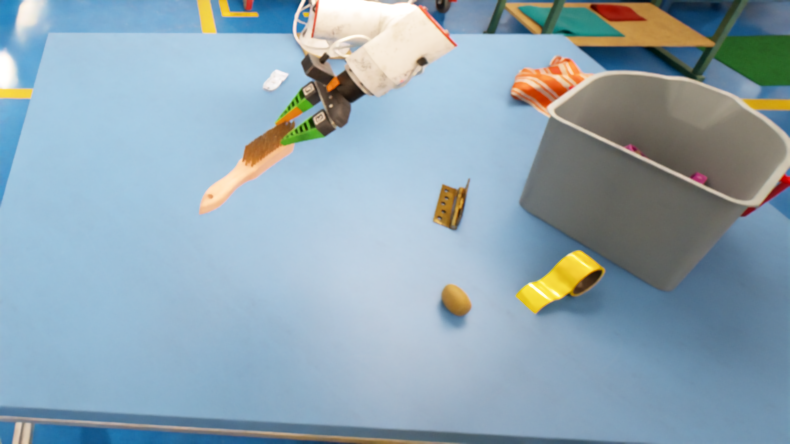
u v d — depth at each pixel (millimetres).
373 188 1292
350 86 906
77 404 921
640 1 3504
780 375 919
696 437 849
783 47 3021
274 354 979
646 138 1237
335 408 902
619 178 1037
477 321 1016
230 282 1101
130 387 941
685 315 1010
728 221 929
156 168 1372
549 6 3065
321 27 989
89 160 1404
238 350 987
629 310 1022
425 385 927
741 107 1098
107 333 1022
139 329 1026
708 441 844
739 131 1101
